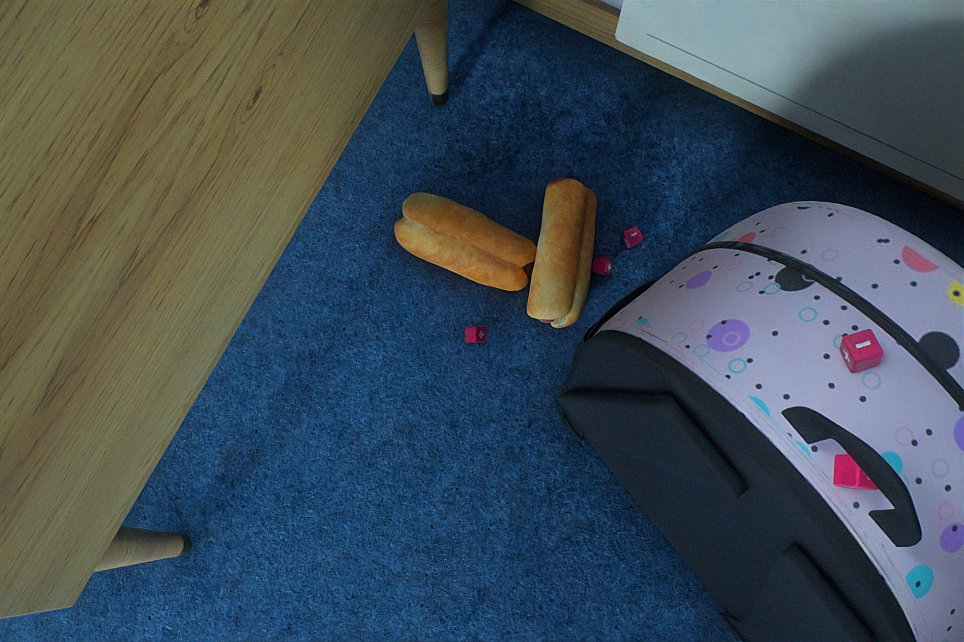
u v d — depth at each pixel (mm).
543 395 931
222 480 914
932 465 470
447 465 916
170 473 916
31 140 369
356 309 953
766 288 532
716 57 819
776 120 987
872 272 510
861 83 753
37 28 343
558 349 941
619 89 1007
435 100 989
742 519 578
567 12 996
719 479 513
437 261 934
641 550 896
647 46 856
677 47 834
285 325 949
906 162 821
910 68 708
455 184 983
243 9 474
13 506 494
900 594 470
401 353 942
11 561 521
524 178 984
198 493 911
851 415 476
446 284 958
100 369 513
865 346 472
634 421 594
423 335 946
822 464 469
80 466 546
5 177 365
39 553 549
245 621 884
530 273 942
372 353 942
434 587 889
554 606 884
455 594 888
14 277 401
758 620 677
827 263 524
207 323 622
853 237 529
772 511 514
